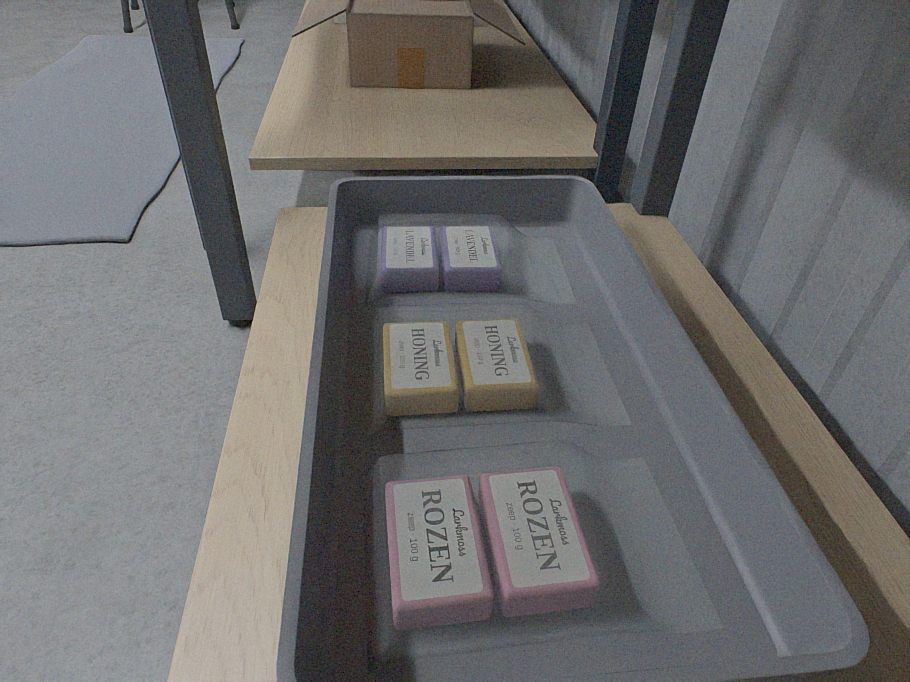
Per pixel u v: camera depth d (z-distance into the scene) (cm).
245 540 41.2
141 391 73.7
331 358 50.9
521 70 125.5
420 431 48.9
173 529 59.6
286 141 92.8
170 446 67.5
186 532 59.4
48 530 59.0
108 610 53.3
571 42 145.1
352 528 41.9
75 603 53.7
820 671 30.4
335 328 55.0
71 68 162.5
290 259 67.8
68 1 222.2
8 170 115.7
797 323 69.1
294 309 60.9
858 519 44.5
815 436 50.6
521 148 94.4
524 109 107.8
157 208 108.1
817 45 63.5
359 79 112.2
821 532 43.5
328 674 34.6
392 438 48.2
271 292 62.9
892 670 36.4
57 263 93.7
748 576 40.1
